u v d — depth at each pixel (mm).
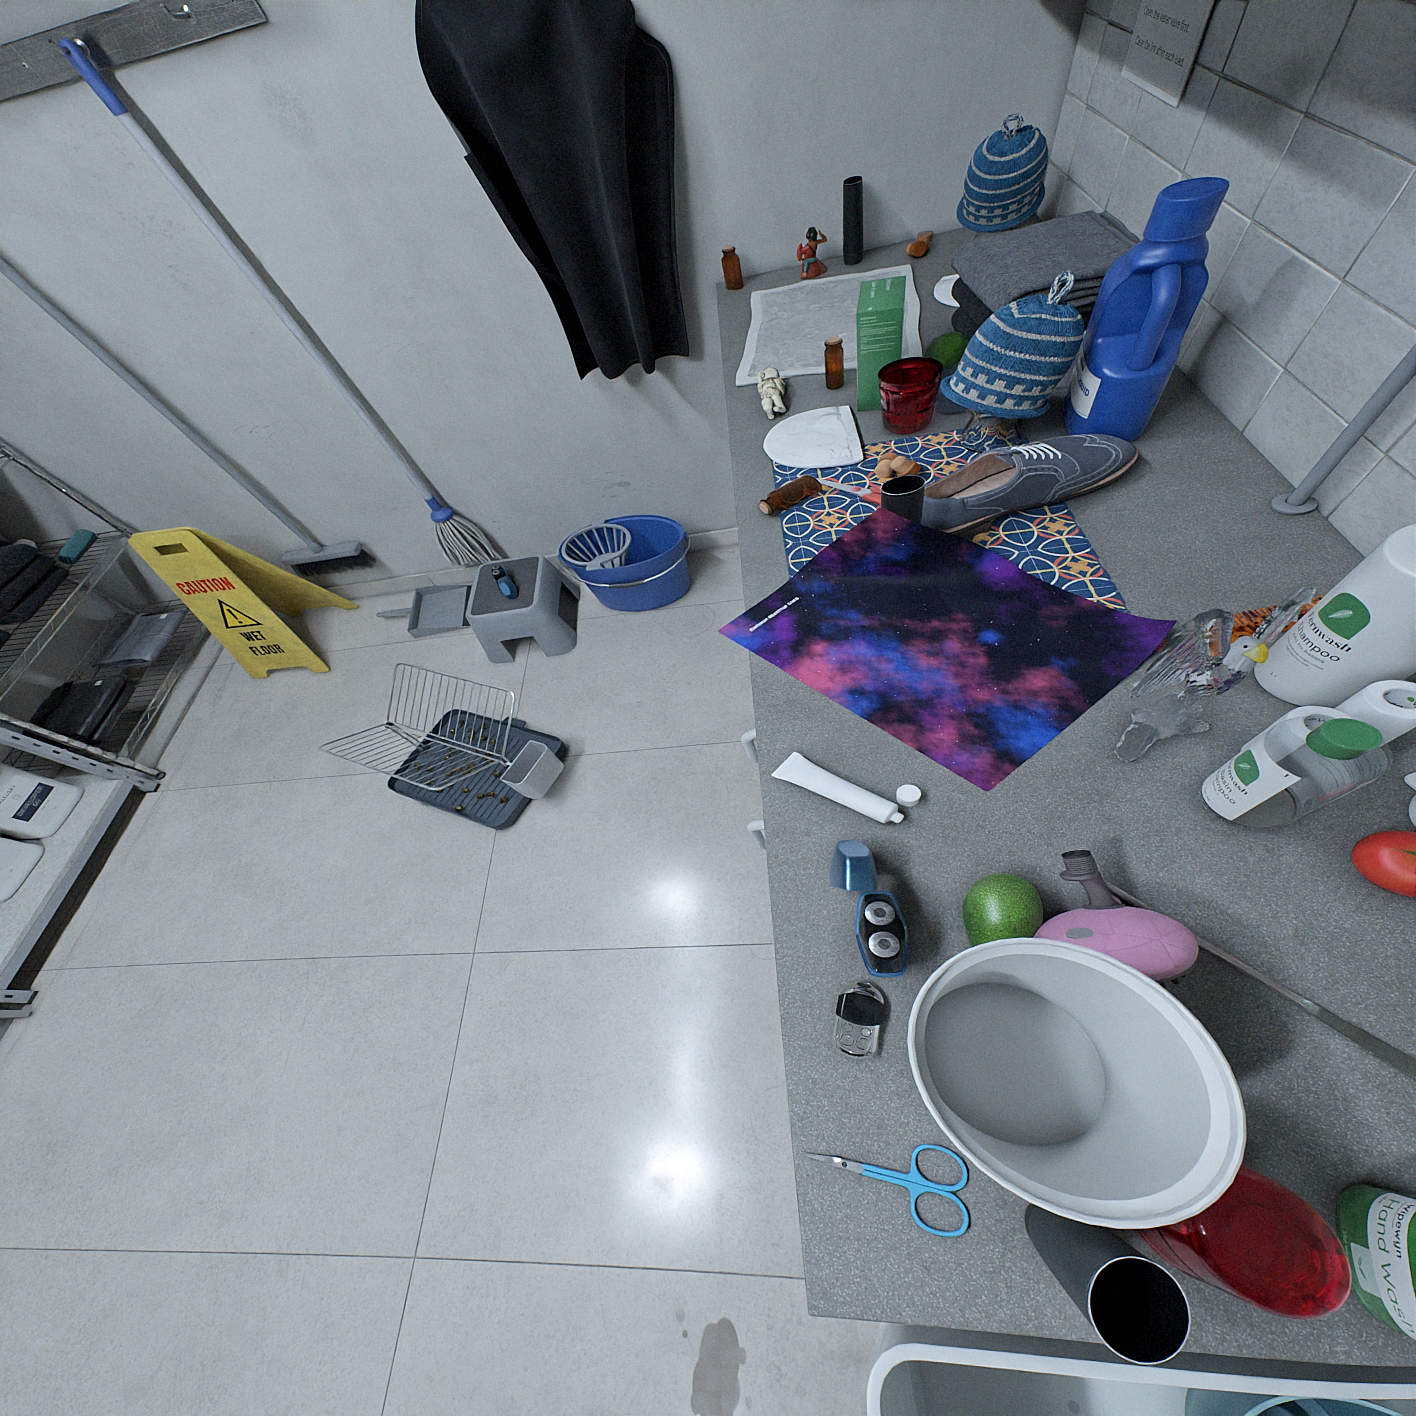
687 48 1143
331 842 1807
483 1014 1440
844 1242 452
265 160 1281
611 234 1317
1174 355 785
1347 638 533
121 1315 1252
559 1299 1130
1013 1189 329
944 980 399
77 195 1339
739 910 1466
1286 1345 392
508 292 1486
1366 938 497
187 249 1417
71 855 1819
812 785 646
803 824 642
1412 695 532
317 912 1681
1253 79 784
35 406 1757
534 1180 1236
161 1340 1217
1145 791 594
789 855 626
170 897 1804
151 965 1686
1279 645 604
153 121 1236
